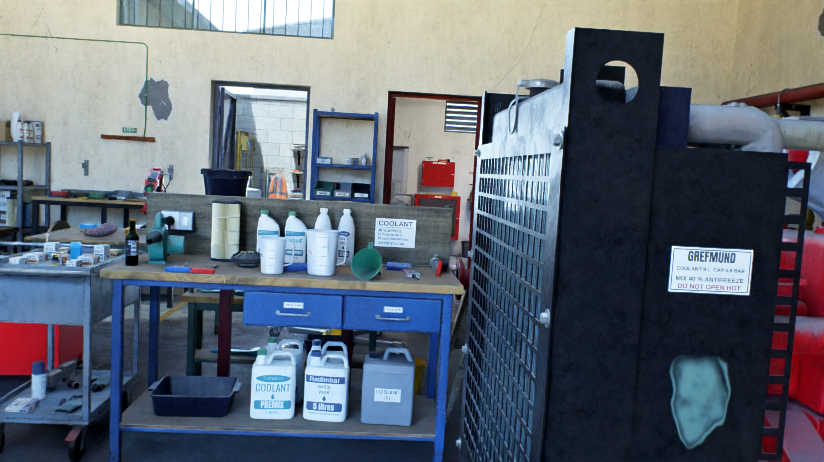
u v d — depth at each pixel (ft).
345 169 22.509
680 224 2.424
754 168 2.420
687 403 2.478
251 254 10.288
